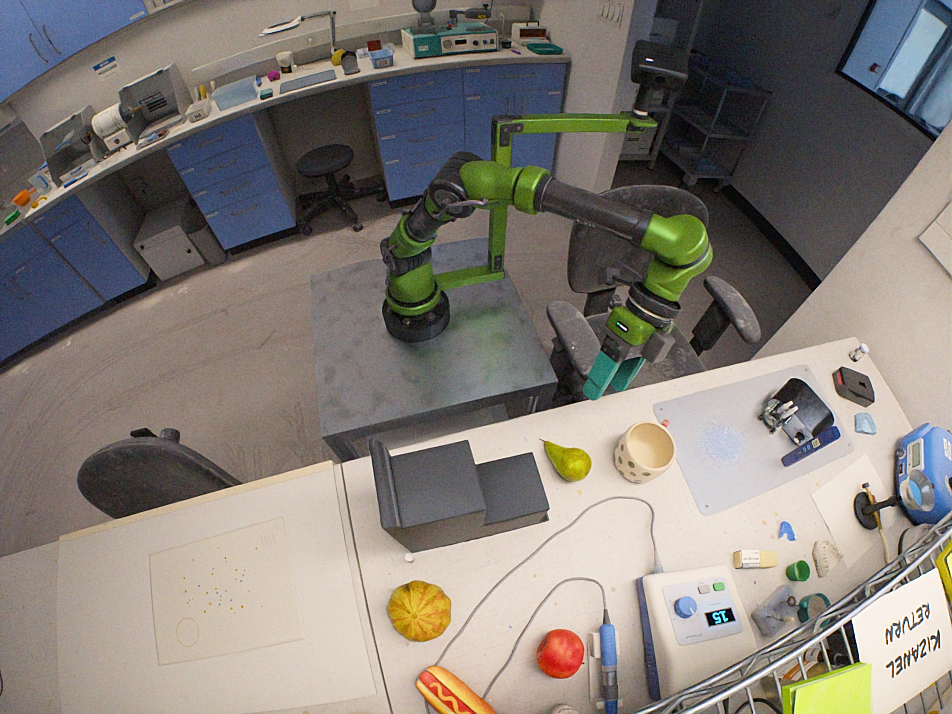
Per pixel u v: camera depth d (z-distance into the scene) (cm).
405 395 87.7
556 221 216.2
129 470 72.2
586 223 40.7
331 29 143.3
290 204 208.5
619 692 51.5
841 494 60.2
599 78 138.8
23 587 60.8
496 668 54.4
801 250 188.5
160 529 64.8
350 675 54.3
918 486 47.0
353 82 143.8
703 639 46.0
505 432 69.4
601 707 48.5
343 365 92.0
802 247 186.9
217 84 157.6
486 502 52.8
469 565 60.8
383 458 43.7
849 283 74.6
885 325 67.7
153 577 61.1
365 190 221.7
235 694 53.2
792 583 55.0
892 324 65.5
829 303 83.3
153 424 174.5
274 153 185.0
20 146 129.1
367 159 233.0
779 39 127.1
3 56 74.9
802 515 59.5
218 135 147.7
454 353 91.5
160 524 65.2
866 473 61.4
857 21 81.7
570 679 53.0
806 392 60.3
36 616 58.3
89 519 155.6
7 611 58.5
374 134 196.0
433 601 52.2
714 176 213.5
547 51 145.9
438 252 106.4
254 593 59.7
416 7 137.8
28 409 188.7
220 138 147.3
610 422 69.2
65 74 111.7
